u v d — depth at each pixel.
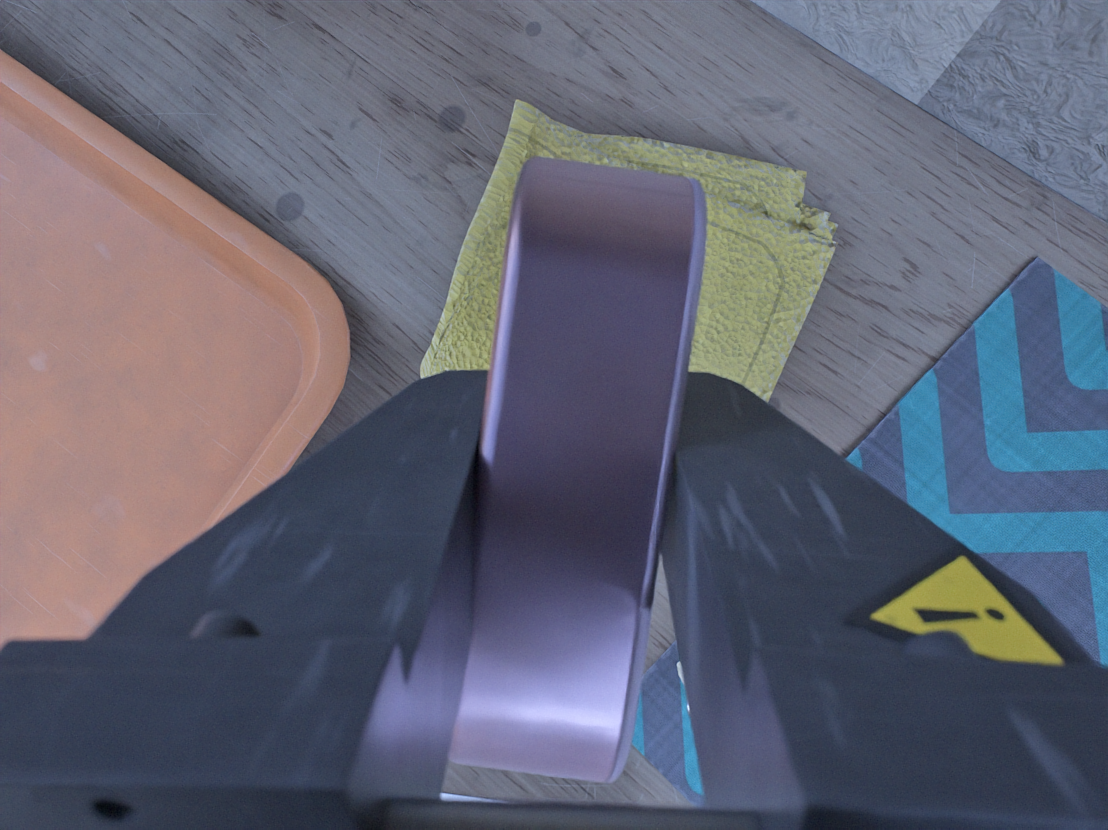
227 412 0.272
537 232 0.089
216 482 0.270
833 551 0.071
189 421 0.274
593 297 0.089
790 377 0.248
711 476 0.085
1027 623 0.062
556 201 0.090
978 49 0.217
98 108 0.297
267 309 0.274
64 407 0.281
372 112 0.280
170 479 0.272
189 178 0.288
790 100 0.259
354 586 0.067
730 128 0.261
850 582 0.067
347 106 0.282
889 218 0.250
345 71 0.284
